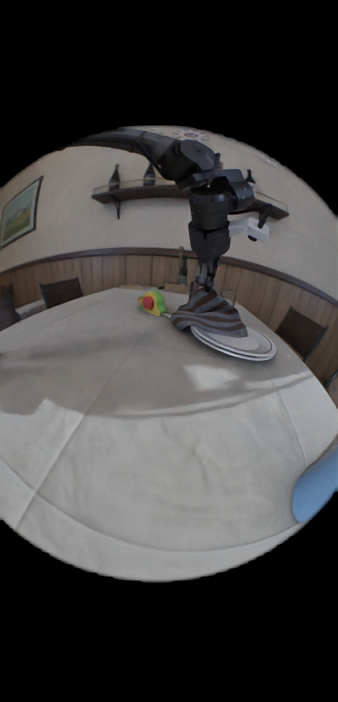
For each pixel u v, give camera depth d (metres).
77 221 0.863
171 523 0.064
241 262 0.795
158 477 0.094
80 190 0.701
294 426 0.127
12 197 0.626
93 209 0.798
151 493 0.083
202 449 0.115
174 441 0.121
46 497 0.063
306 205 0.365
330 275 0.580
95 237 0.924
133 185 0.664
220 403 0.162
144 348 0.257
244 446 0.115
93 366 0.203
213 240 0.184
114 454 0.107
